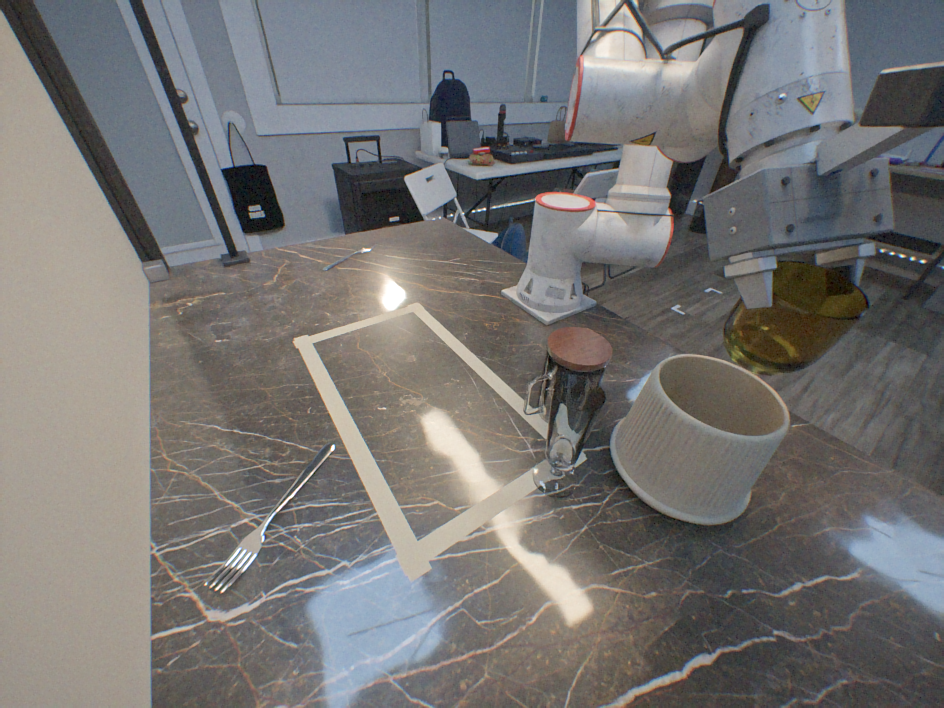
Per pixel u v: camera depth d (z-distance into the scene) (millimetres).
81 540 293
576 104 380
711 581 389
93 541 307
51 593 245
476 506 445
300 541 405
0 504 234
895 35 2652
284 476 467
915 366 2042
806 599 379
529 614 359
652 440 413
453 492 459
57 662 230
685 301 2532
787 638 352
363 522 425
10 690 196
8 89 494
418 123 2745
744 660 337
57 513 279
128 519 373
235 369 623
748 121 293
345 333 718
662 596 376
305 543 404
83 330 436
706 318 2363
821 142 273
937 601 382
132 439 451
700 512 413
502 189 3549
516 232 2344
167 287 832
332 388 596
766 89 280
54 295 402
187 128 770
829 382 1903
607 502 456
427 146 2476
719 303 2529
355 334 717
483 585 378
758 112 286
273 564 386
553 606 365
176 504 433
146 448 481
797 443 543
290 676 316
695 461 382
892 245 2720
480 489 464
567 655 335
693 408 505
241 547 395
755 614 367
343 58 2320
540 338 730
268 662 323
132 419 473
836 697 319
